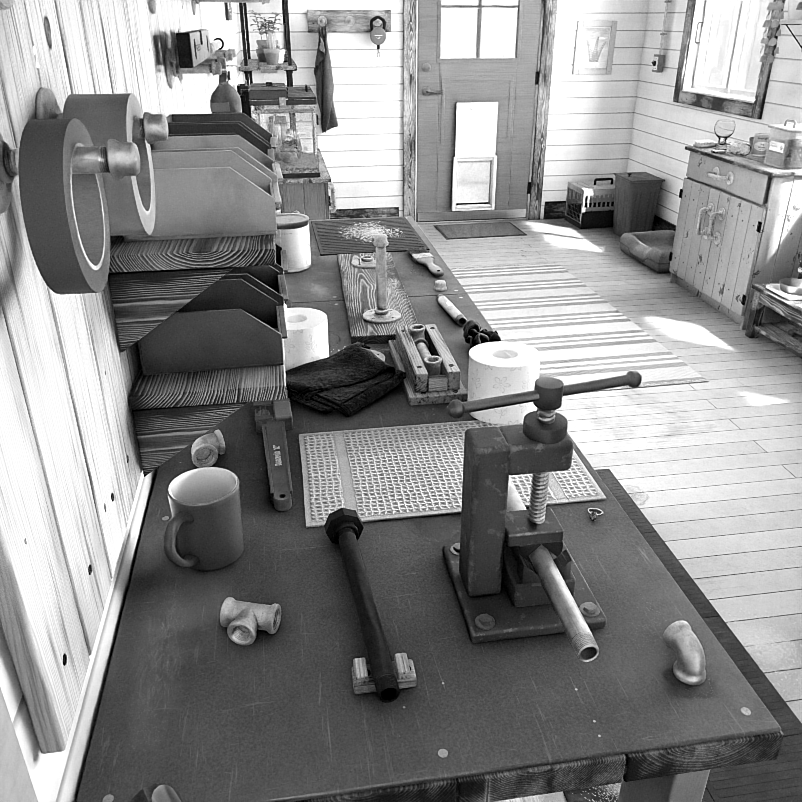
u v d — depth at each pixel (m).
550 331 3.906
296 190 3.768
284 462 1.062
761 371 3.472
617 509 0.986
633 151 5.898
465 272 4.811
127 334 0.816
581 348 3.705
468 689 0.722
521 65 5.557
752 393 3.270
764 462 2.763
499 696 0.715
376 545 0.919
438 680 0.732
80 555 0.628
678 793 0.747
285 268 1.155
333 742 0.670
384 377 1.289
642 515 2.462
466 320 1.569
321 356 1.339
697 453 2.821
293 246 1.874
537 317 4.089
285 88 3.664
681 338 3.830
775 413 3.105
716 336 3.853
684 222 4.380
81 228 0.541
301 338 1.300
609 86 5.720
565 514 0.976
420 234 2.236
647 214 5.422
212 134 1.044
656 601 0.831
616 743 0.668
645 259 4.888
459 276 4.737
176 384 0.873
